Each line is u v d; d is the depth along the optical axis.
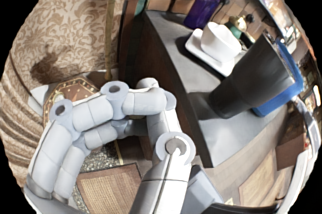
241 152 1.347
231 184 1.142
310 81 1.513
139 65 0.628
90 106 0.058
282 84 0.116
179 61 0.306
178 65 0.299
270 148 1.590
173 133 0.067
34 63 0.319
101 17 0.361
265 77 0.135
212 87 0.305
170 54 0.308
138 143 1.078
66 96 0.506
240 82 0.183
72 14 0.264
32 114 0.406
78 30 0.359
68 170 0.053
